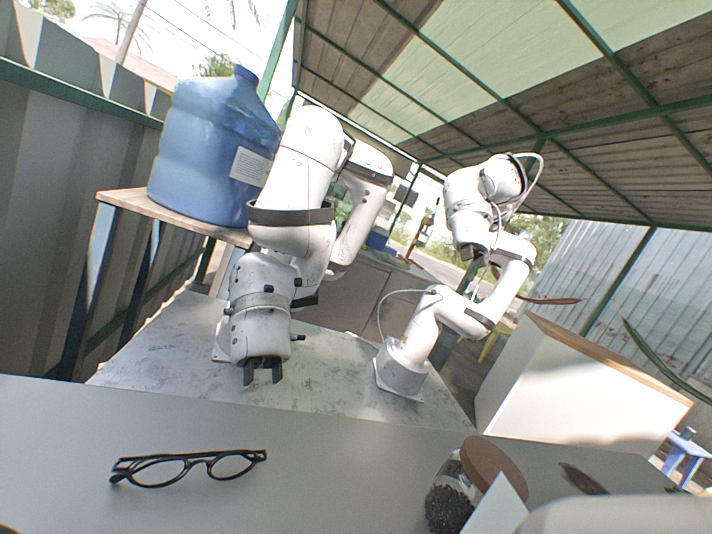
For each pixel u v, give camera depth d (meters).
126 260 0.993
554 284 6.437
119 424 0.301
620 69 1.718
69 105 0.532
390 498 0.357
